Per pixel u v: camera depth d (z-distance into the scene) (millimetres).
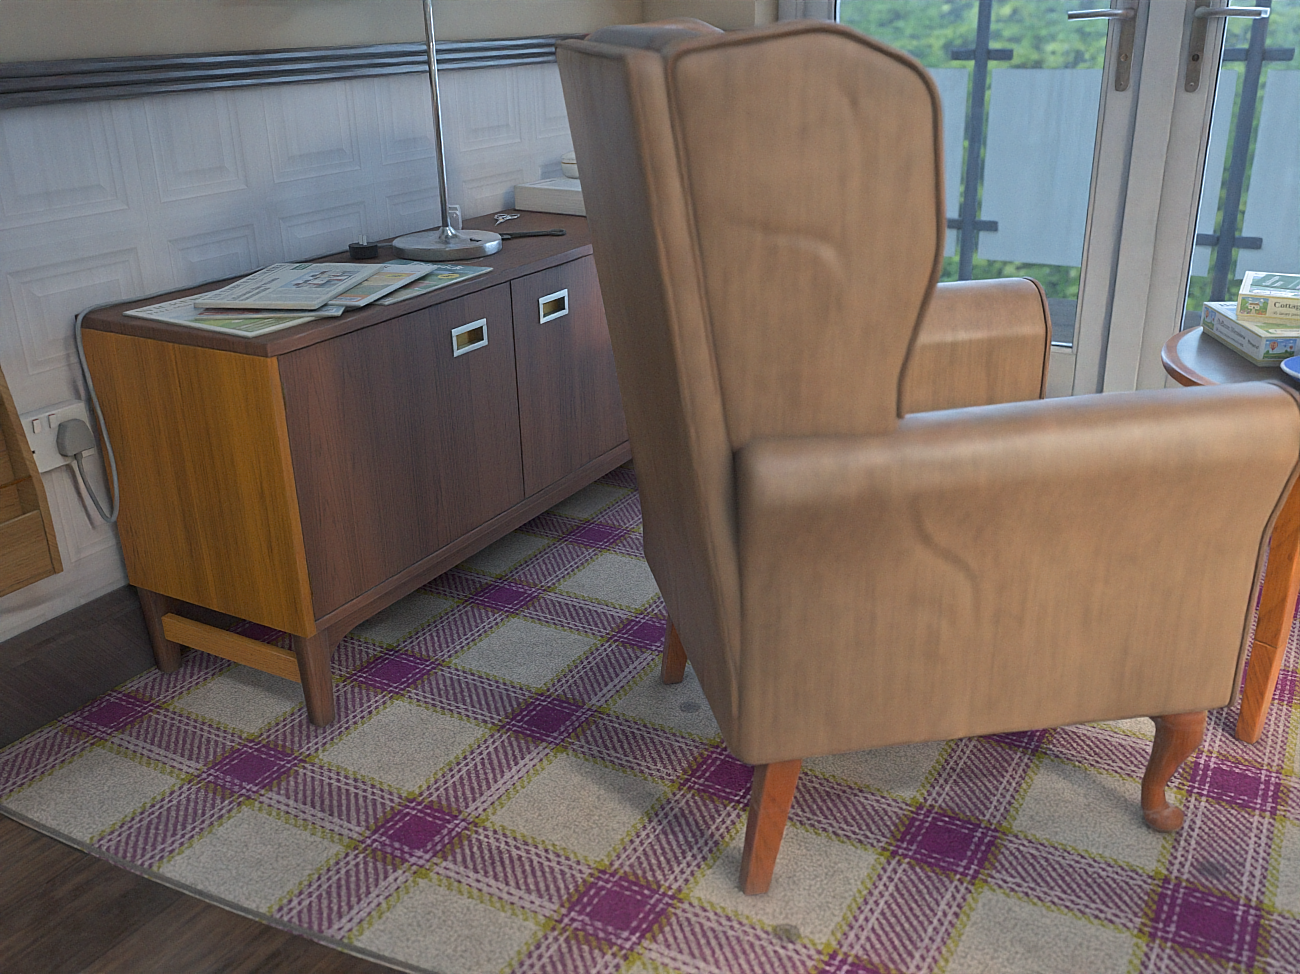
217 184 2040
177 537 1879
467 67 2515
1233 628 1441
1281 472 1335
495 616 2212
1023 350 1853
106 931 1476
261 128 2101
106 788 1741
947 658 1391
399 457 1916
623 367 1616
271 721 1897
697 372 1216
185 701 1958
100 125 1834
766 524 1251
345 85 2254
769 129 1120
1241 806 1650
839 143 1130
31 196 1757
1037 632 1398
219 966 1418
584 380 2358
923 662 1387
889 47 1101
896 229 1168
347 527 1839
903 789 1701
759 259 1171
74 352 1860
